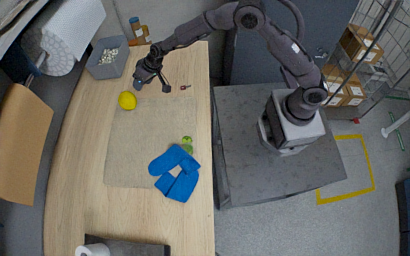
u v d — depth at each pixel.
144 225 0.552
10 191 0.255
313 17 0.856
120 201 0.585
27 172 0.327
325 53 1.080
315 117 0.628
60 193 0.579
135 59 0.898
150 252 0.470
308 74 0.451
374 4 1.003
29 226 0.416
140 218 0.562
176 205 0.587
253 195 0.673
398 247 1.040
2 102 0.282
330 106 1.636
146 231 0.542
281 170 0.717
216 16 0.386
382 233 1.171
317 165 0.722
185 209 0.581
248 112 0.839
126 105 0.698
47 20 0.370
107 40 0.851
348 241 1.199
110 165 0.640
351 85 1.540
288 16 0.872
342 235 1.234
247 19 0.355
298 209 1.378
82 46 0.516
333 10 0.788
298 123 0.597
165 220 0.563
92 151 0.667
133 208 0.576
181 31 0.447
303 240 1.252
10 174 0.266
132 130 0.708
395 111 1.855
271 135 0.738
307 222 1.321
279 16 0.878
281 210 1.381
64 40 0.421
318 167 0.718
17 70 0.368
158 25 1.388
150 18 1.318
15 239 0.317
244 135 0.787
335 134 1.694
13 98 0.303
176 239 0.535
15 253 0.286
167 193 0.575
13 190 0.266
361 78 1.668
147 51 0.925
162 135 0.699
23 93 0.330
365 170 1.503
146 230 0.544
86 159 0.651
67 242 0.491
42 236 0.481
